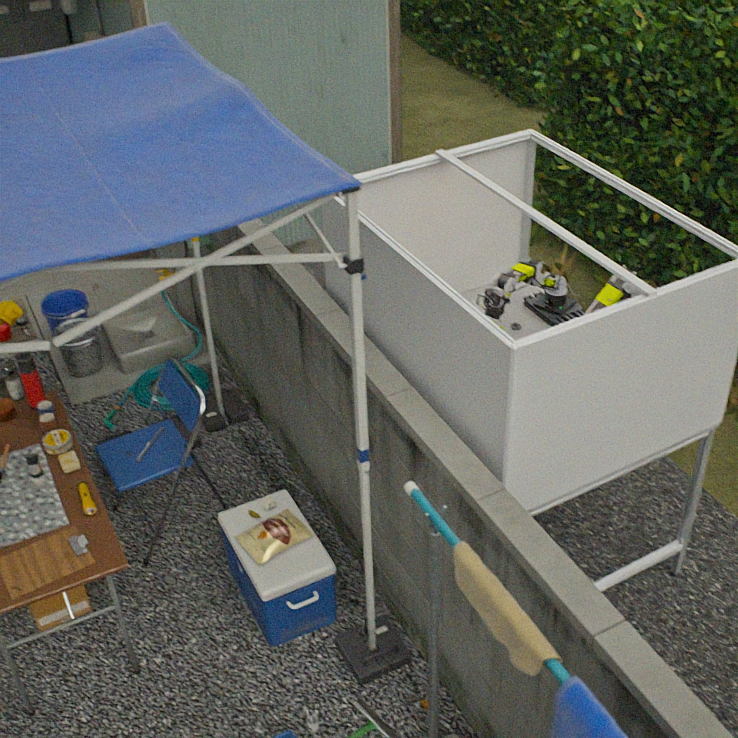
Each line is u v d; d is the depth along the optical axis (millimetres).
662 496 4718
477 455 3377
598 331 3099
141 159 3109
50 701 3868
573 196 6493
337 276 4005
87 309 6226
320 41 5920
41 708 3845
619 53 5605
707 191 5250
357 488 4118
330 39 5946
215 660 4027
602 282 6290
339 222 3811
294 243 6601
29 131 3348
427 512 2658
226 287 5114
